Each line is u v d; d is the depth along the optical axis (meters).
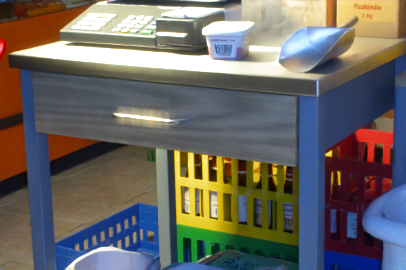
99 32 1.927
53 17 3.825
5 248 3.255
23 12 3.860
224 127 1.696
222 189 2.609
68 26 1.983
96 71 1.797
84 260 2.109
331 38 1.755
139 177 4.003
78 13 3.961
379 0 1.942
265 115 1.649
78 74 1.823
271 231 2.556
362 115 1.893
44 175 1.968
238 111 1.674
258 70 1.659
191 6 1.963
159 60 1.779
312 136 1.621
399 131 1.907
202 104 1.709
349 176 2.710
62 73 1.862
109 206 3.652
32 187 1.973
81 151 4.420
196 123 1.724
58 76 1.862
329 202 2.453
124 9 2.004
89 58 1.819
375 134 2.665
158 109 1.760
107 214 3.564
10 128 3.673
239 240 2.617
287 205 2.525
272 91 1.618
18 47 3.664
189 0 1.941
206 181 2.631
